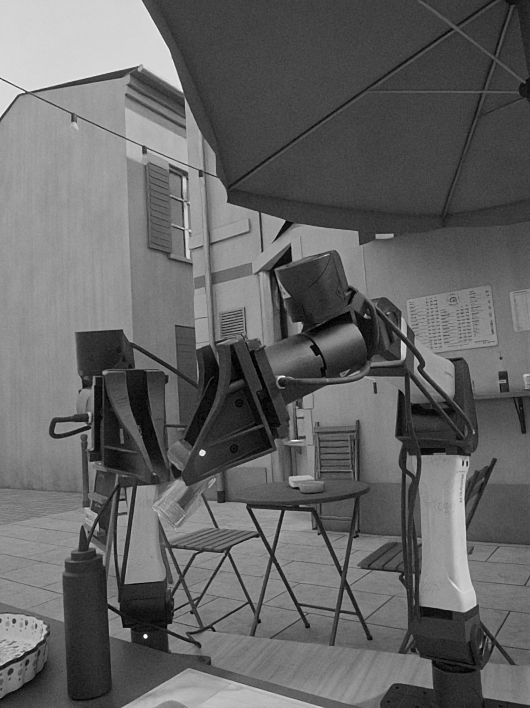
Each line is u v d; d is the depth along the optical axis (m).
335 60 1.779
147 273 8.158
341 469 4.457
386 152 2.388
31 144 9.692
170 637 1.008
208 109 1.739
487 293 3.952
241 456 0.454
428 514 0.701
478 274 4.002
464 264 4.067
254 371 0.443
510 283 3.867
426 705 0.697
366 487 2.257
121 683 0.684
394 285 4.389
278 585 3.240
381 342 0.530
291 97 1.884
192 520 5.518
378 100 2.123
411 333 0.615
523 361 3.790
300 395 0.488
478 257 4.008
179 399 8.432
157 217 8.401
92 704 0.634
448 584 0.668
